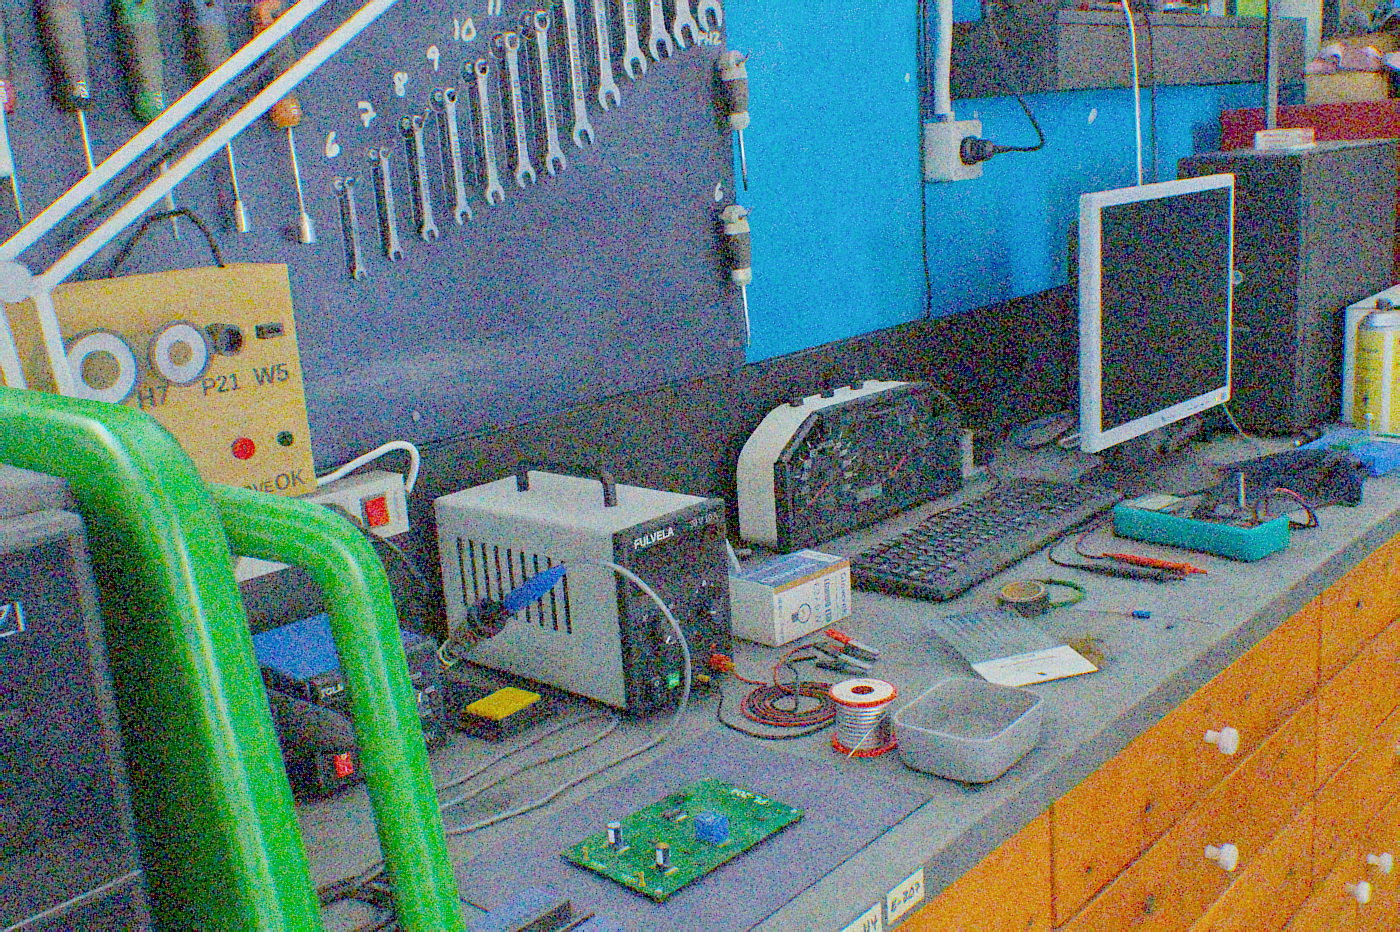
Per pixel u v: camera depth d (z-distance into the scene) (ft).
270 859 1.410
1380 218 7.313
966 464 6.406
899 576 4.930
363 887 3.161
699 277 5.472
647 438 5.331
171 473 1.396
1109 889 3.950
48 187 3.609
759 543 5.576
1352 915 5.741
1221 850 4.419
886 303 6.527
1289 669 4.866
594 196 5.017
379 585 1.493
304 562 1.472
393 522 4.340
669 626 3.974
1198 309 6.188
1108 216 5.554
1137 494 5.902
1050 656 4.211
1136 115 6.721
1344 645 5.292
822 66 5.994
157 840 1.519
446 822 3.487
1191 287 6.118
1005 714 3.758
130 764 1.523
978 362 7.047
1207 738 4.358
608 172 5.056
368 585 1.483
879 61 6.291
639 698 3.982
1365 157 7.042
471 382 4.694
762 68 5.708
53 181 3.617
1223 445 6.724
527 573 4.181
